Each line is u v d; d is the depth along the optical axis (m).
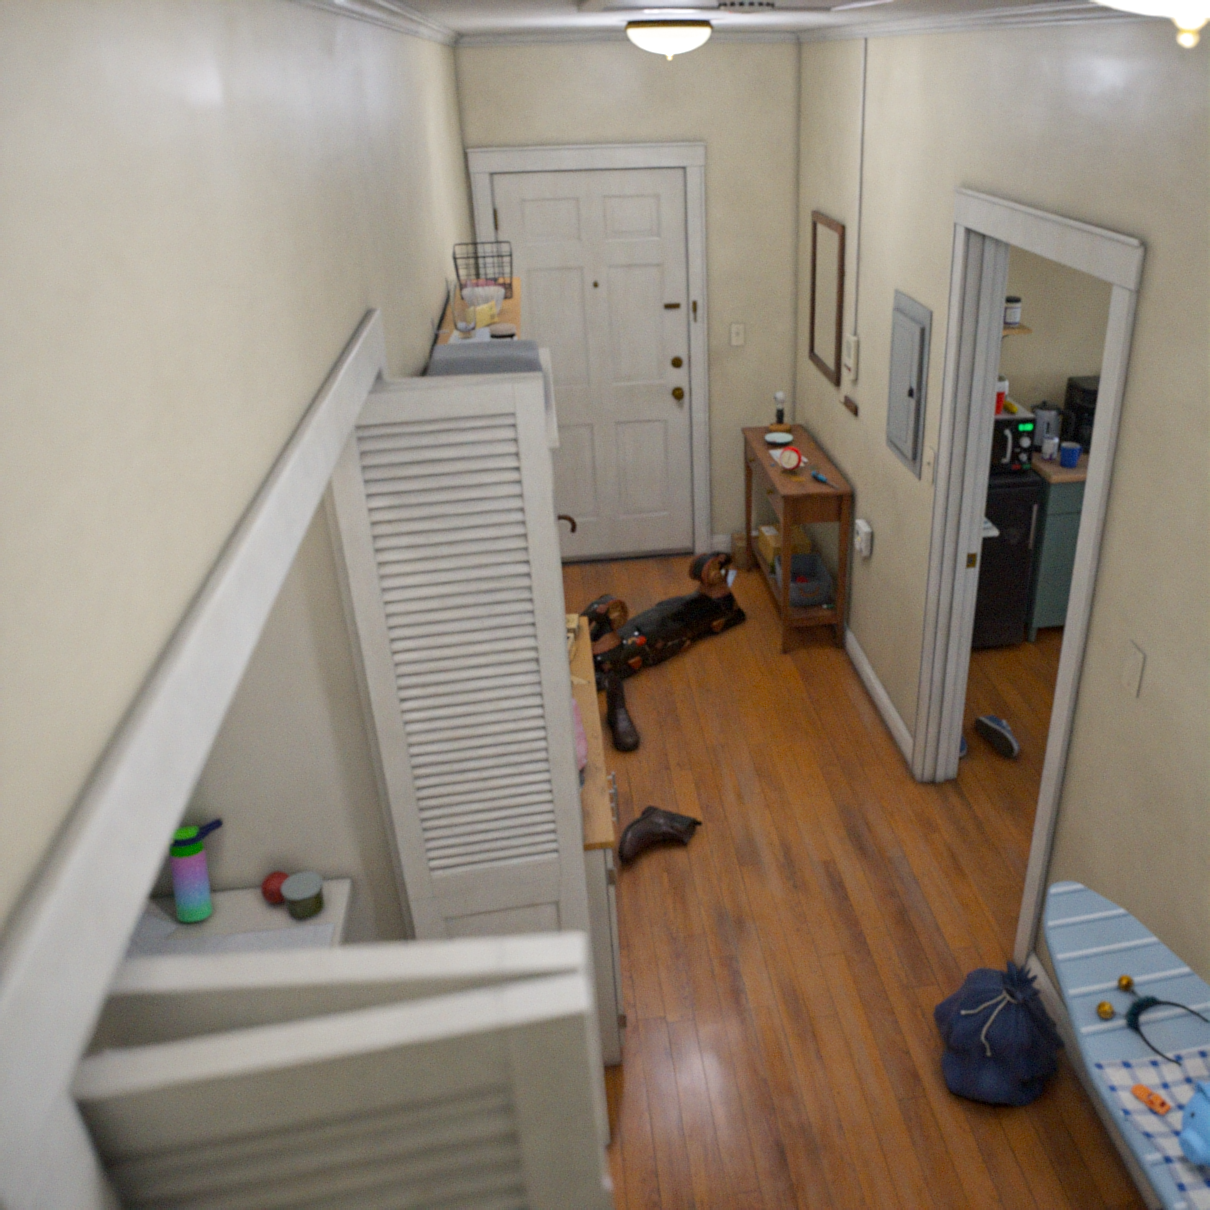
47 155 0.656
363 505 1.874
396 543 1.921
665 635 4.950
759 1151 2.740
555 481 5.732
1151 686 2.433
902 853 3.781
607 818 2.702
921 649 3.963
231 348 1.039
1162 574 2.349
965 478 3.583
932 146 3.466
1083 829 2.828
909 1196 2.619
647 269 5.328
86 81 0.721
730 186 5.210
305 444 1.245
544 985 0.646
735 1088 2.916
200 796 2.228
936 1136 2.770
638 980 3.270
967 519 3.653
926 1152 2.728
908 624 4.165
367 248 1.934
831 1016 3.136
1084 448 4.911
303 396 1.337
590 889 2.693
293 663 2.131
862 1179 2.664
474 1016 0.624
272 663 2.123
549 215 5.133
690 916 3.515
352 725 2.214
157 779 0.718
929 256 3.590
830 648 5.092
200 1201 0.635
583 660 4.071
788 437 5.310
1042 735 4.423
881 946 3.384
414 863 2.227
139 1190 0.615
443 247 3.539
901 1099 2.875
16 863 0.558
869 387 4.401
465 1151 0.669
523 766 2.193
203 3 1.007
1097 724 2.707
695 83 4.976
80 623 0.663
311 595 2.074
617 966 2.825
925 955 3.346
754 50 4.953
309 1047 0.603
